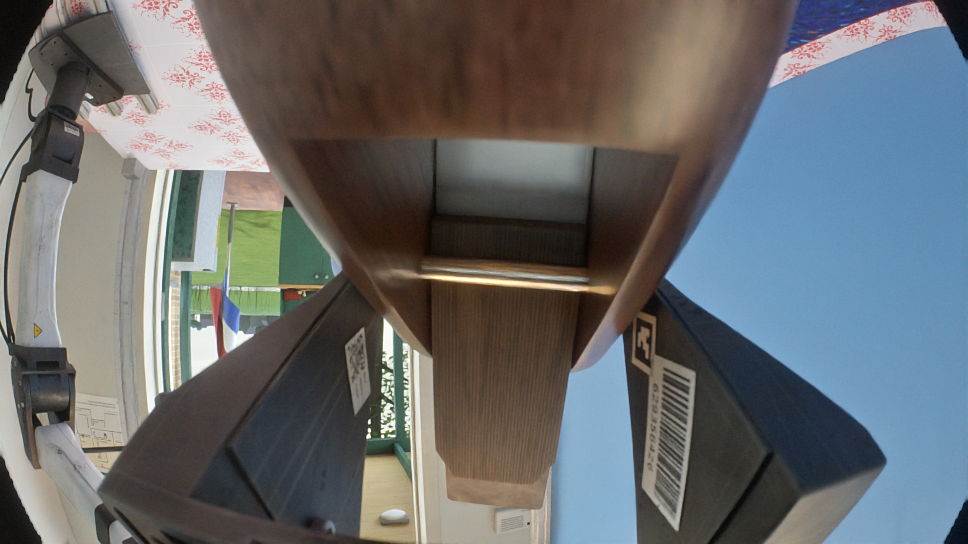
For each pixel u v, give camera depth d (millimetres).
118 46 280
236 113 554
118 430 898
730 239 572
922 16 184
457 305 122
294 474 62
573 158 111
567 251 113
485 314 122
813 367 434
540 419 133
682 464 68
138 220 680
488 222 115
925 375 278
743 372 59
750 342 66
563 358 124
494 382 130
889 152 325
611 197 82
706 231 615
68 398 266
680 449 70
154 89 428
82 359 866
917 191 293
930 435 251
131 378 635
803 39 355
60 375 257
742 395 54
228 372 59
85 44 240
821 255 431
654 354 84
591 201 113
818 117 418
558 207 117
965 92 168
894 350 326
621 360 797
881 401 333
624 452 767
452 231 115
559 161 112
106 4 216
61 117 258
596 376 867
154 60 364
